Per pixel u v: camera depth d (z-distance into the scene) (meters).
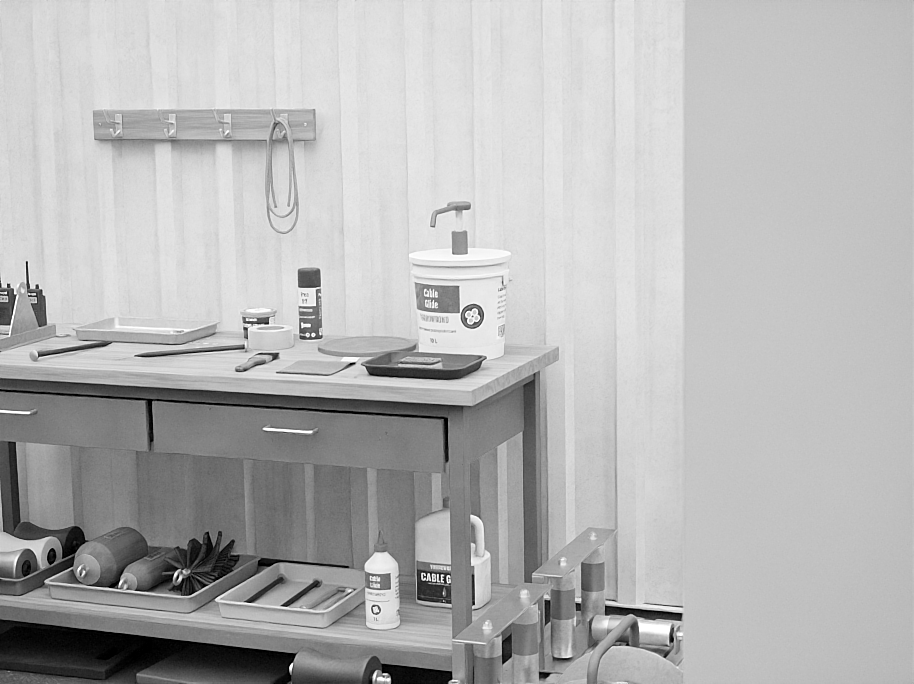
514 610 4.339
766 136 1.432
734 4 1.425
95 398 4.866
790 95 1.420
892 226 1.406
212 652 5.208
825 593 1.471
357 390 4.553
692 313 1.477
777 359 1.456
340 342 5.079
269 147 5.288
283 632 4.790
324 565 5.293
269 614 4.843
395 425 4.564
